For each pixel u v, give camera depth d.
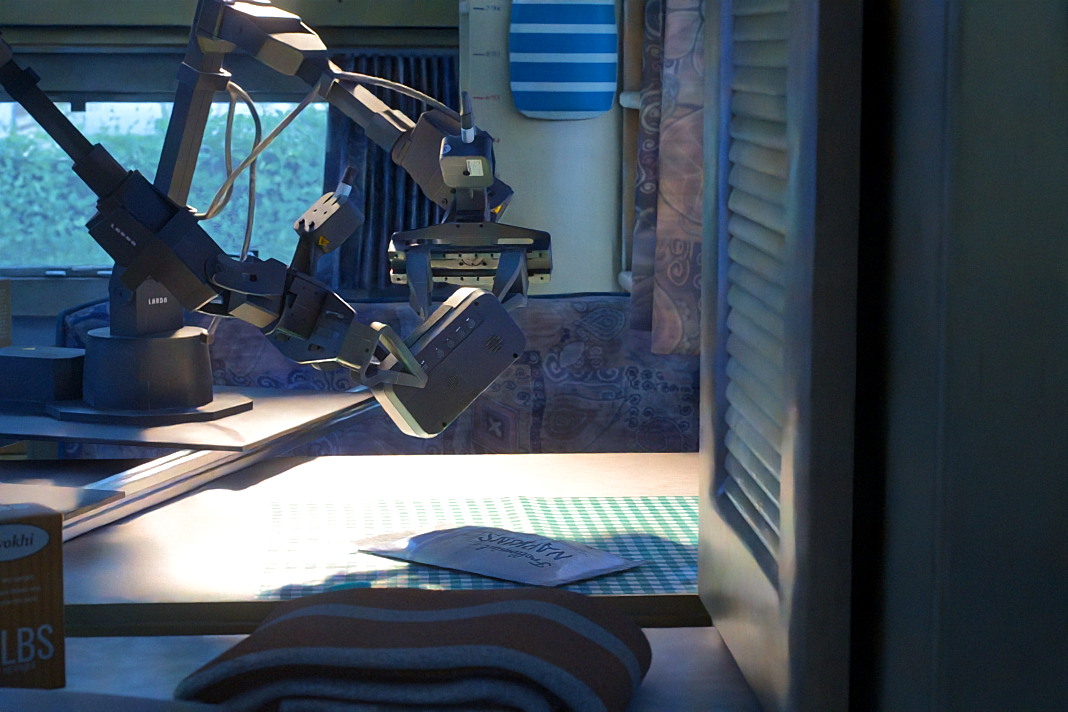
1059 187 0.828
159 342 2.477
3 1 4.996
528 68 4.189
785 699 0.982
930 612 0.860
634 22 3.478
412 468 2.403
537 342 3.071
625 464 2.431
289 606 1.172
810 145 0.923
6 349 2.605
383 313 3.068
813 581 0.939
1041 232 0.829
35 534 1.130
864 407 1.285
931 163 0.854
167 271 1.972
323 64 2.409
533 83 4.191
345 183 2.041
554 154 4.280
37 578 1.133
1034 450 0.839
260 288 1.990
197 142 2.495
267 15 2.411
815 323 0.927
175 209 1.976
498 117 4.263
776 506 1.048
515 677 1.061
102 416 2.445
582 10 4.178
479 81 4.252
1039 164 0.826
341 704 1.061
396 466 2.414
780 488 1.033
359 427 3.060
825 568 0.939
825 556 0.938
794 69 0.955
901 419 0.901
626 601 1.313
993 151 0.824
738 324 1.151
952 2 0.823
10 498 2.034
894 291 0.910
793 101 0.958
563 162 4.283
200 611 1.294
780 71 1.032
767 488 1.059
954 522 0.839
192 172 2.507
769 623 1.024
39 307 5.234
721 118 1.179
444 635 1.072
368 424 3.060
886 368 0.924
